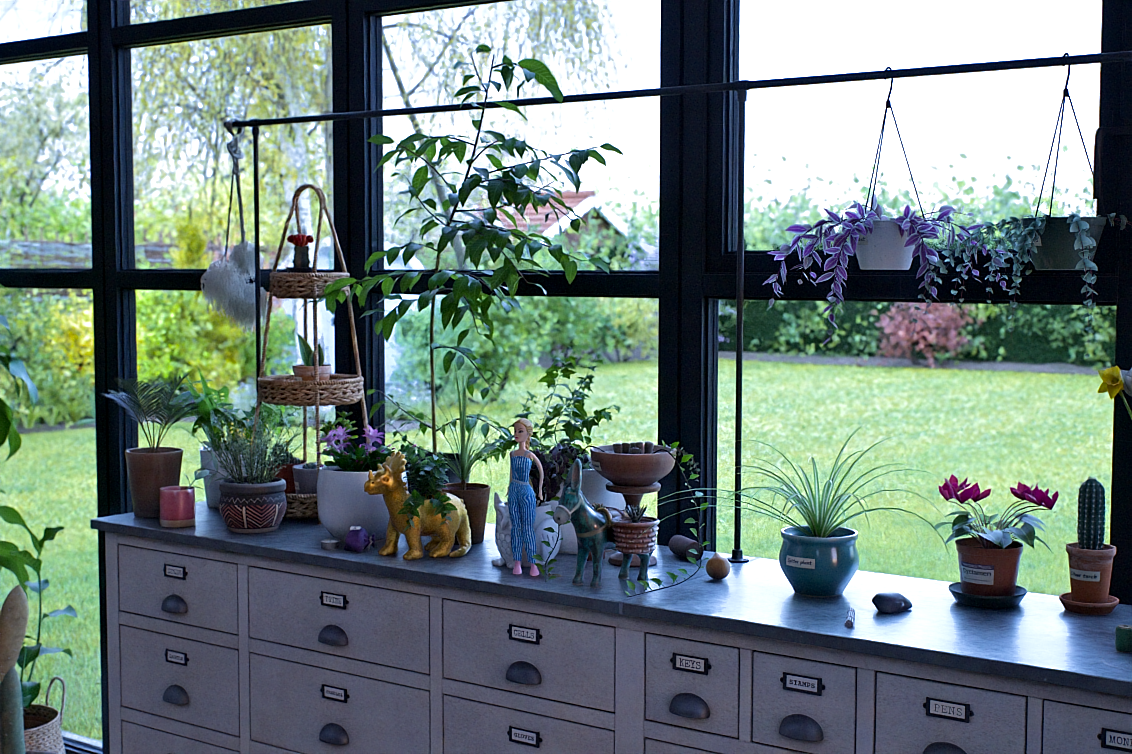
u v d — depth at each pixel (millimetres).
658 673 2619
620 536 2693
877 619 2492
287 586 3143
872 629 2423
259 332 3734
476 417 3335
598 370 22844
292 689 3152
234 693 3258
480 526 3155
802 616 2512
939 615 2522
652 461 2875
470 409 16591
